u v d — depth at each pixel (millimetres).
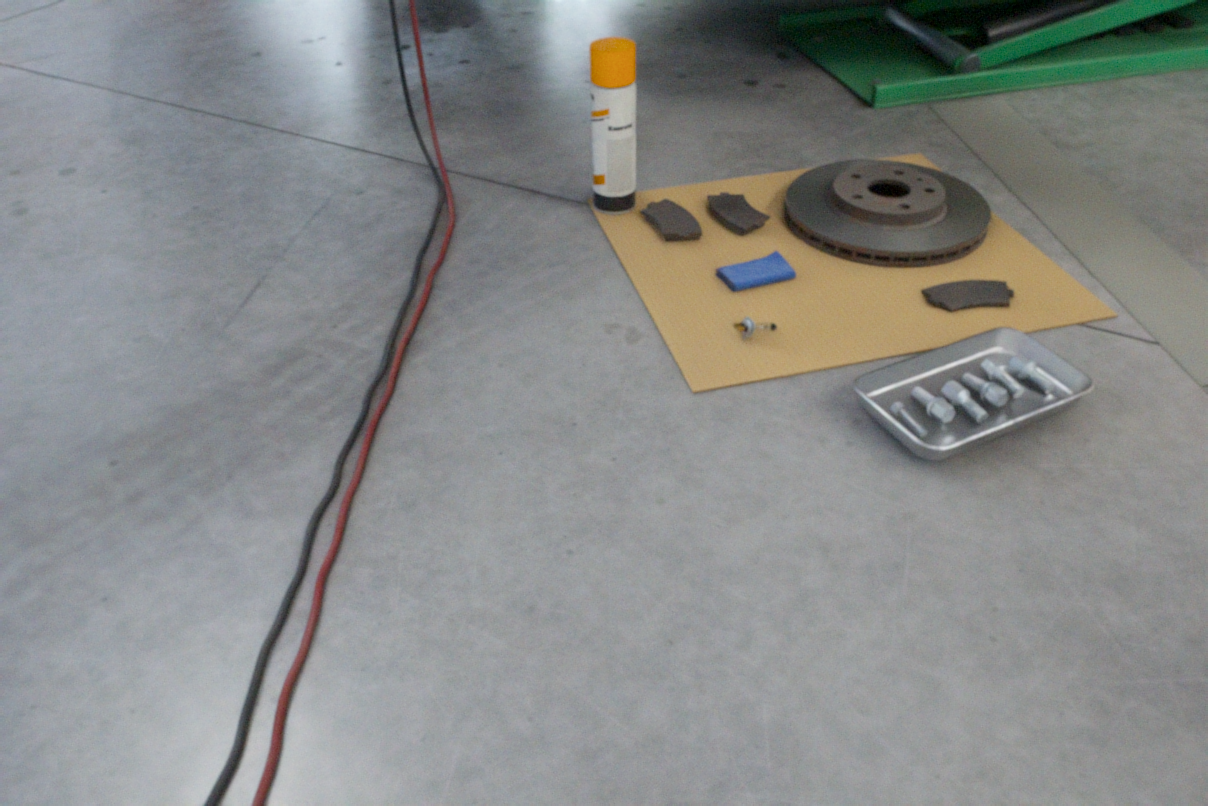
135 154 1706
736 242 1415
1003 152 1630
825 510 997
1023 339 1162
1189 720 800
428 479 1045
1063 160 1602
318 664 862
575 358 1209
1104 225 1432
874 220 1387
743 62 1989
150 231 1487
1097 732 794
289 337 1258
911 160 1613
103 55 2108
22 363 1226
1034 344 1149
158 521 1004
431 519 999
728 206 1466
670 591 919
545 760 786
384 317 1289
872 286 1316
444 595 921
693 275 1347
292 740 804
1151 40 2025
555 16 2243
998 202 1502
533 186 1575
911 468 1043
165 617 907
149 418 1135
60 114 1856
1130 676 835
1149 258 1358
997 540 960
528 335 1250
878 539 964
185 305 1322
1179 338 1209
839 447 1071
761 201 1511
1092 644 861
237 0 2395
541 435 1097
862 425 1099
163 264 1409
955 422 1078
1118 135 1684
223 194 1578
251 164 1663
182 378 1194
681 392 1152
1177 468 1034
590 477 1042
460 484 1038
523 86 1912
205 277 1378
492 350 1226
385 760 788
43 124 1820
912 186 1437
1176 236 1412
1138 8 1876
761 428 1099
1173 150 1634
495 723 813
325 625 896
